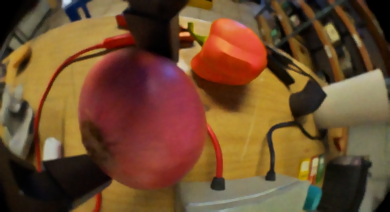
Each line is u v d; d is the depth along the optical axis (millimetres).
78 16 189
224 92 177
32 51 93
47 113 111
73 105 127
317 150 230
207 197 102
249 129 180
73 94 128
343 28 429
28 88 95
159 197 141
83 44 135
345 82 137
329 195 187
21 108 79
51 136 111
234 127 175
